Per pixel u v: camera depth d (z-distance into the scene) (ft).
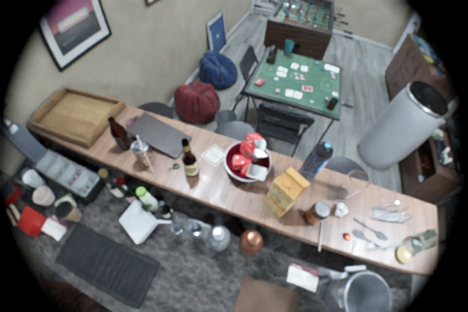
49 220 2.900
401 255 2.348
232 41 11.966
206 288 2.582
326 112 5.521
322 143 2.400
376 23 12.037
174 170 2.975
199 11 8.039
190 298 2.503
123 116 3.527
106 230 2.917
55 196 3.147
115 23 4.554
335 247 2.460
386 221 2.660
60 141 3.172
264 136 7.940
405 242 2.490
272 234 3.020
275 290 2.586
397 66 9.315
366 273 2.192
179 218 3.091
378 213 2.711
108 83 5.068
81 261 2.614
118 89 5.484
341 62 11.377
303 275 2.699
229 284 2.623
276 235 3.014
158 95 7.458
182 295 2.517
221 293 2.557
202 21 8.589
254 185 2.898
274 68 6.547
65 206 2.702
